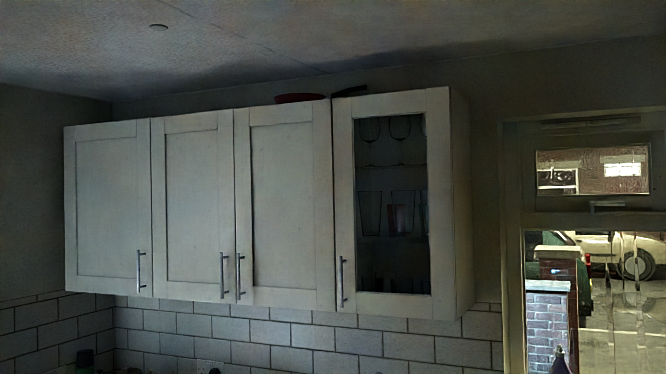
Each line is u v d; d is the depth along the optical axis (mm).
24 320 2237
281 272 1912
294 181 1893
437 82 2001
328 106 1831
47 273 2343
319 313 2193
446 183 1659
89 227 2313
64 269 2419
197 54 1838
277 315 2276
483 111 1930
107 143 2273
